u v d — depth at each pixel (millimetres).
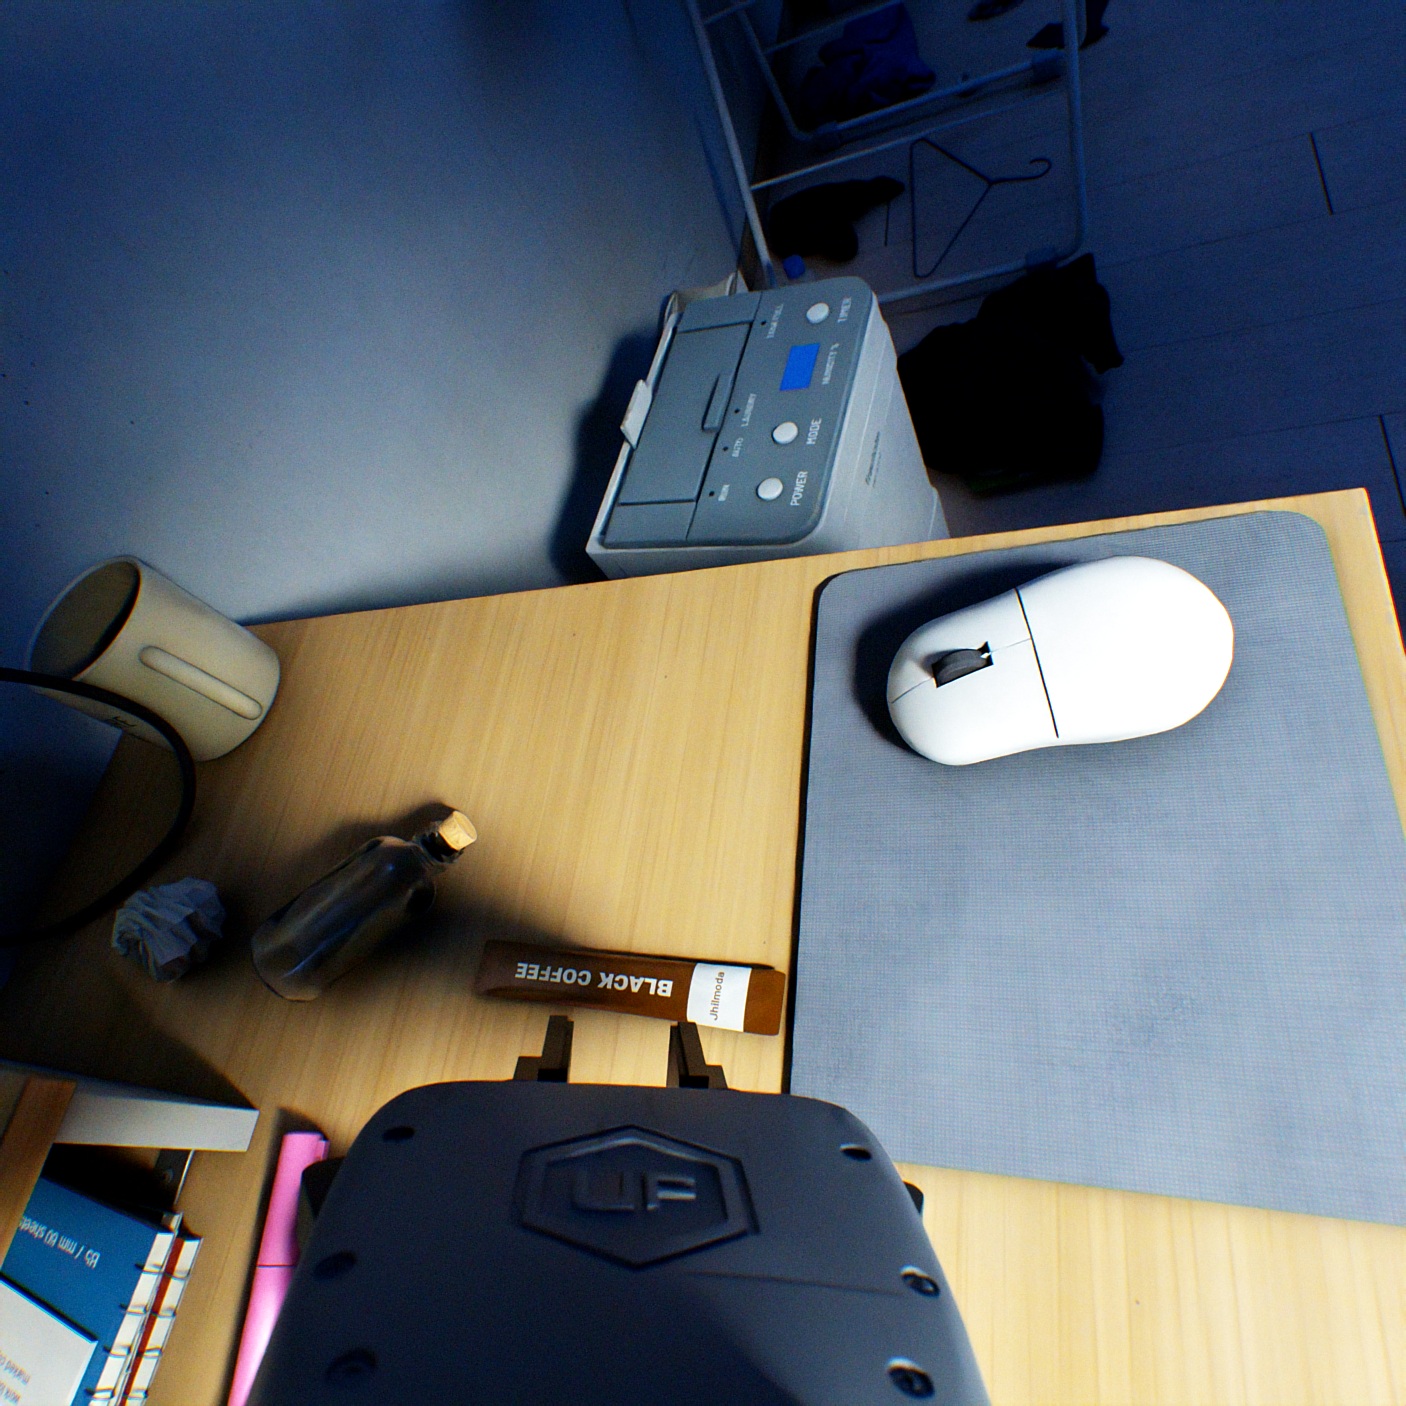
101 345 566
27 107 535
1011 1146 260
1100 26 1604
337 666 495
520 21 1026
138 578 472
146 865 474
